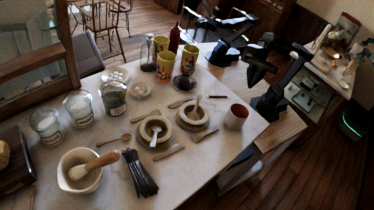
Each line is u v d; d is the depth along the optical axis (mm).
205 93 863
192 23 3623
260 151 934
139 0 4033
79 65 1120
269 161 1481
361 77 2634
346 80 1431
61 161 430
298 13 3043
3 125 496
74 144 550
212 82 930
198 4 3254
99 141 584
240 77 1333
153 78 854
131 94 758
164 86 834
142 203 490
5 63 408
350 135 2292
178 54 1034
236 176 1165
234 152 682
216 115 787
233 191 1516
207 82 921
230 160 655
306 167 1845
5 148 377
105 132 613
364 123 2187
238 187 1550
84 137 578
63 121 593
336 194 1666
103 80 747
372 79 2487
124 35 2789
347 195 1676
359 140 2405
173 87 842
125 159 545
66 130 574
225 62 1406
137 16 3368
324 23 2763
